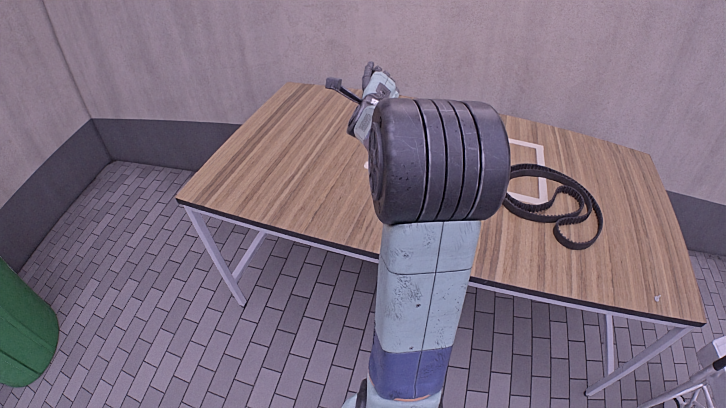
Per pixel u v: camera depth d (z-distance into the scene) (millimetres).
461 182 238
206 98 1904
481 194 244
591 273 831
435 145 232
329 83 639
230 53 1652
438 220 268
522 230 953
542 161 1170
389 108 242
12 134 1606
